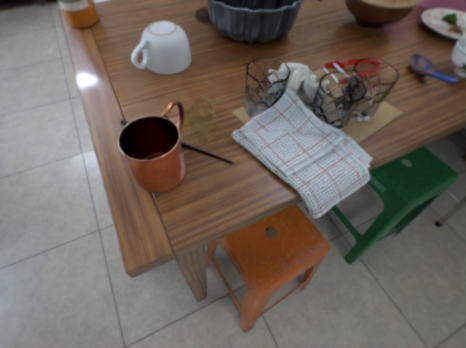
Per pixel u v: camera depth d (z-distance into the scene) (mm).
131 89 571
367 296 1045
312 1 841
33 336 940
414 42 713
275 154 455
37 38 2049
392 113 542
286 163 445
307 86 516
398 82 610
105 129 502
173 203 415
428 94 587
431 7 825
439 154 1478
